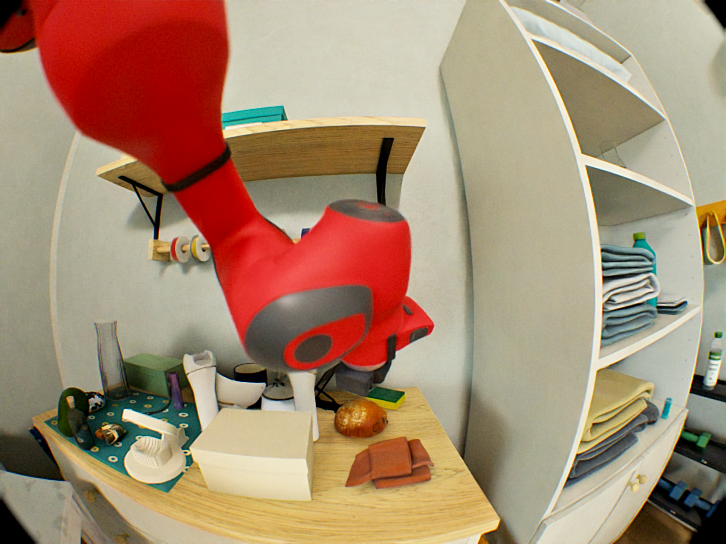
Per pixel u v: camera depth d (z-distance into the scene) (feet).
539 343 1.198
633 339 0.872
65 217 2.062
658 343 1.379
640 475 0.699
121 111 0.213
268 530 0.559
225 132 1.400
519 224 1.405
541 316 1.200
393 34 2.371
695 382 0.920
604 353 0.844
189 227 2.129
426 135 2.265
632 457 0.766
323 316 0.557
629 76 1.179
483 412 1.770
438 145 2.262
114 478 0.511
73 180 2.103
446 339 2.137
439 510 0.674
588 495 0.718
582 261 0.896
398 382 2.098
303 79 2.275
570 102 1.430
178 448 0.912
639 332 0.935
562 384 0.957
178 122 0.344
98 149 2.149
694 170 1.163
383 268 0.669
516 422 1.295
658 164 1.296
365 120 1.431
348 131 1.499
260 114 1.598
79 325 1.977
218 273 0.761
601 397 1.051
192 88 0.286
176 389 1.420
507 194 1.507
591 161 0.872
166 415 1.265
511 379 1.444
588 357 0.814
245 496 0.730
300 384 1.260
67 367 1.903
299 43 2.319
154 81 0.214
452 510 0.660
